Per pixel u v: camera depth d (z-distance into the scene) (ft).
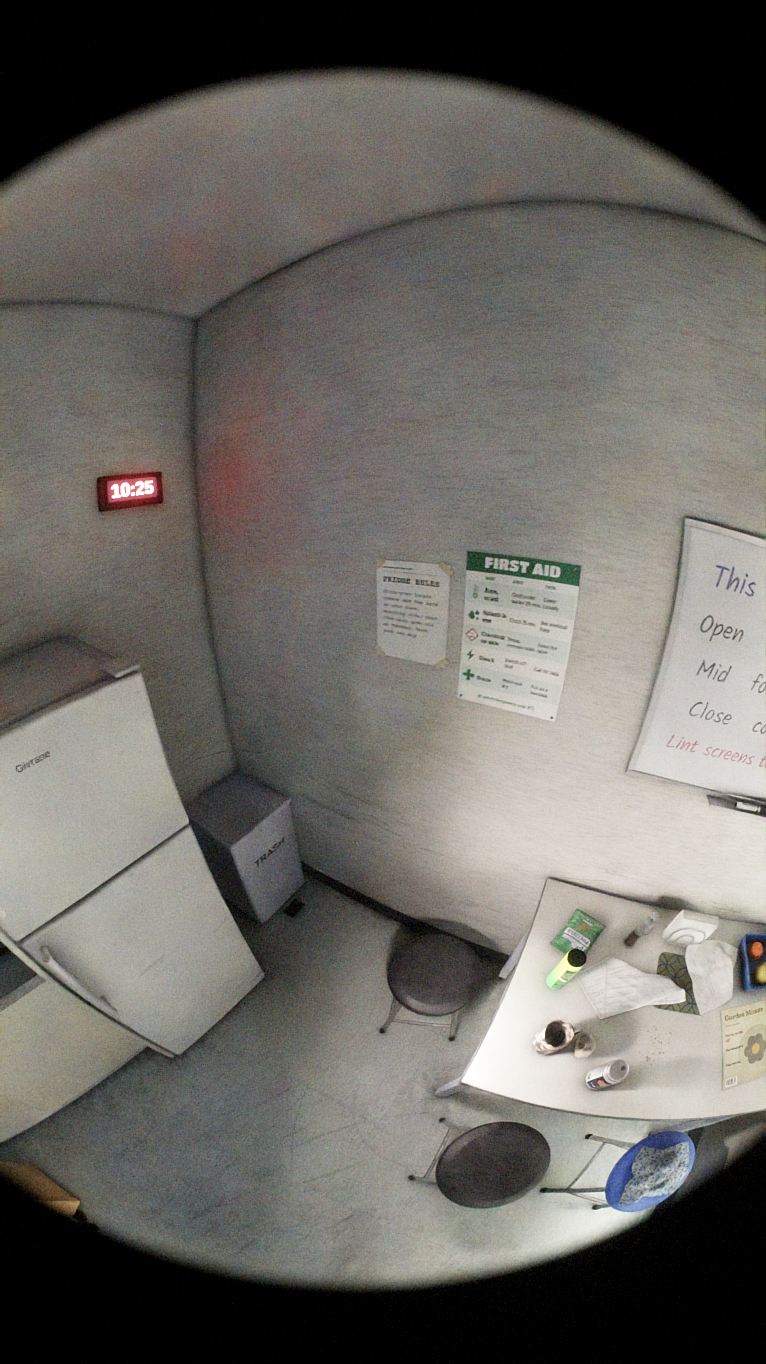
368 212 1.531
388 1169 1.657
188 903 2.969
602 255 1.102
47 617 3.143
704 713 2.101
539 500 2.385
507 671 3.031
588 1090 1.263
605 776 2.806
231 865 4.635
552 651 2.750
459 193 1.143
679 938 2.198
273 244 1.951
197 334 3.339
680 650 2.106
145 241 1.380
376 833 4.772
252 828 4.652
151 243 1.443
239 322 2.985
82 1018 2.061
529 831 3.445
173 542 4.314
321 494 3.387
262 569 4.175
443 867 4.325
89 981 1.984
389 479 2.968
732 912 2.179
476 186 1.008
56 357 2.116
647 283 1.055
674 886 2.606
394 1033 3.594
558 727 2.935
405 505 2.989
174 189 0.813
